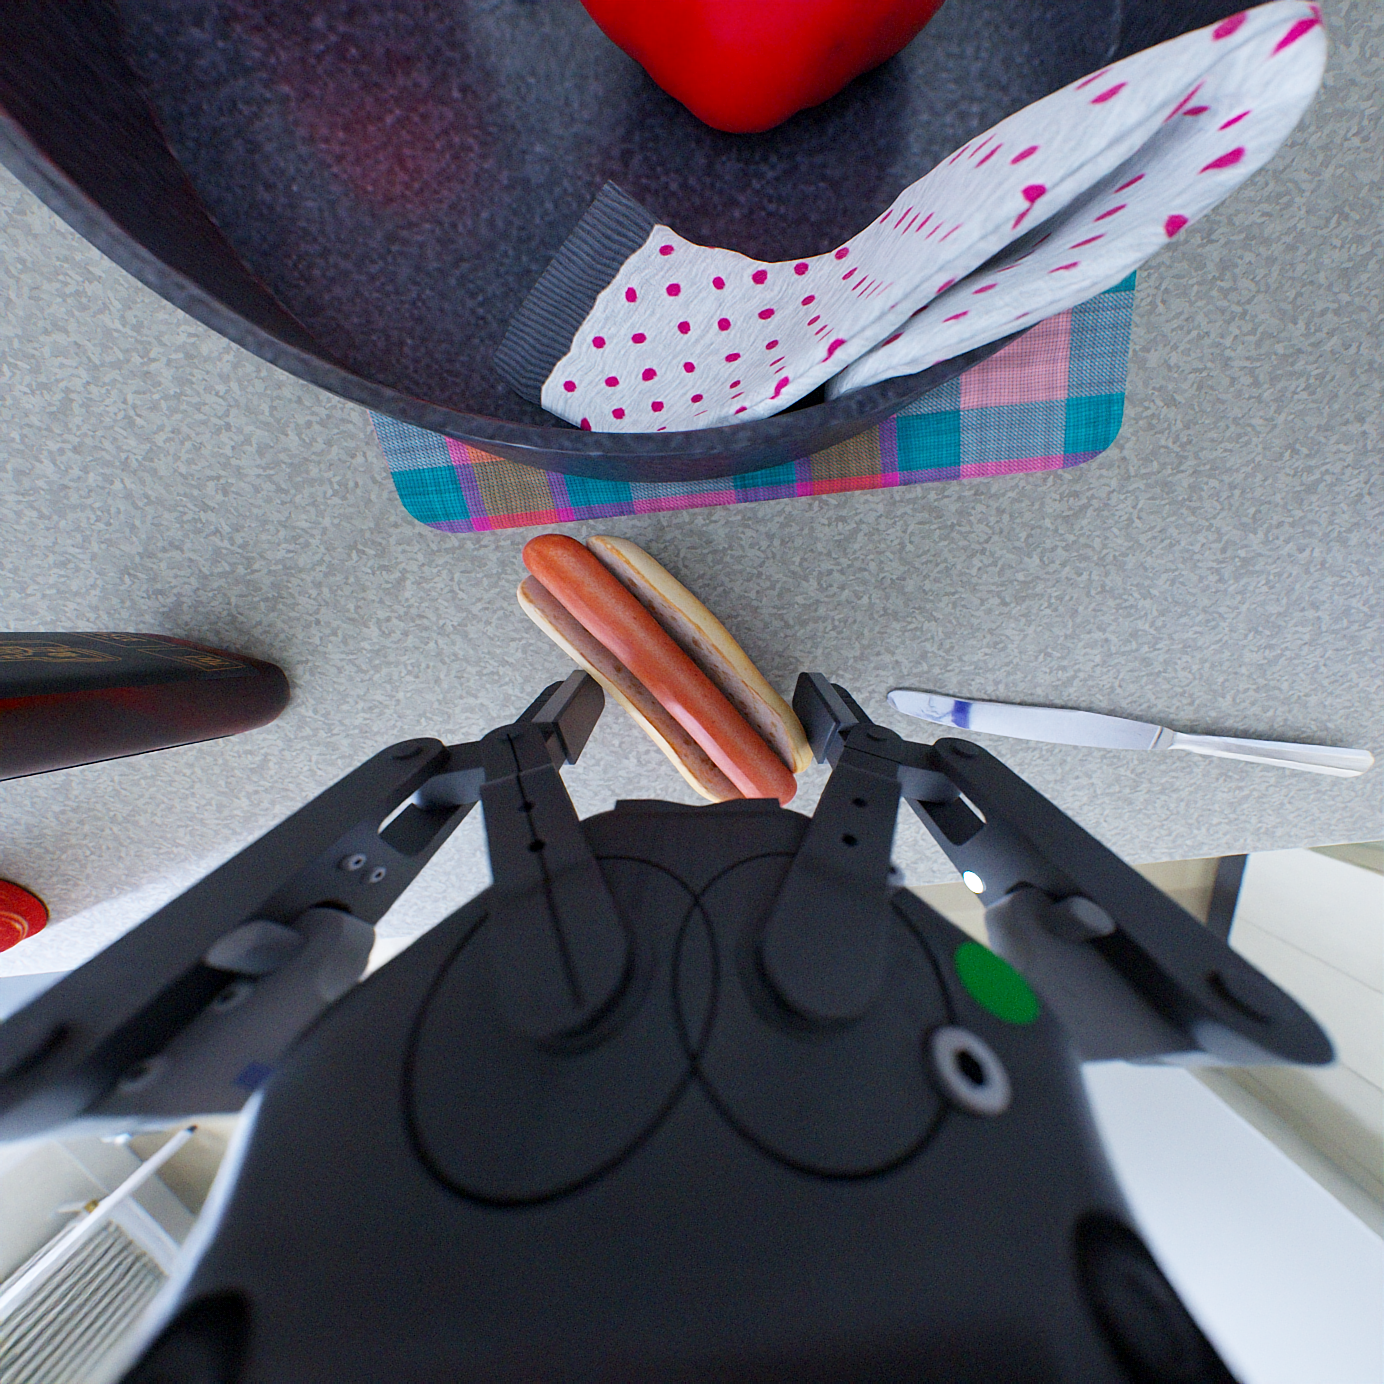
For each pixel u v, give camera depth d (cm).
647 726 11.0
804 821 5.9
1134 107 5.3
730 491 11.8
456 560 12.4
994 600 13.1
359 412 11.2
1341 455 12.1
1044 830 5.8
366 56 8.9
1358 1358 75.7
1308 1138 110.0
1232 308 11.0
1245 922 115.4
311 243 9.8
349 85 9.1
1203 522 12.5
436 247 9.9
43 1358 128.5
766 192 9.7
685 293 9.7
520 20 8.8
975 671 13.7
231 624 12.8
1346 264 10.8
